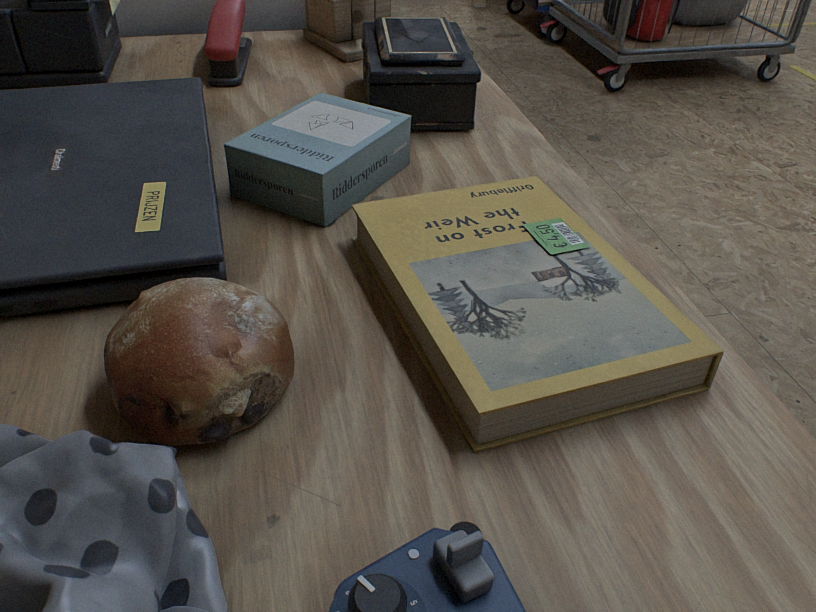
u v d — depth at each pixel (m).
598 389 0.388
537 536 0.339
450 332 0.409
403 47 0.679
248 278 0.497
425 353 0.434
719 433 0.394
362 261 0.518
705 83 3.046
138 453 0.294
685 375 0.409
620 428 0.395
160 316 0.366
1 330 0.447
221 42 0.758
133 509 0.287
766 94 2.963
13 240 0.472
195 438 0.364
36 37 0.716
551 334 0.410
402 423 0.394
